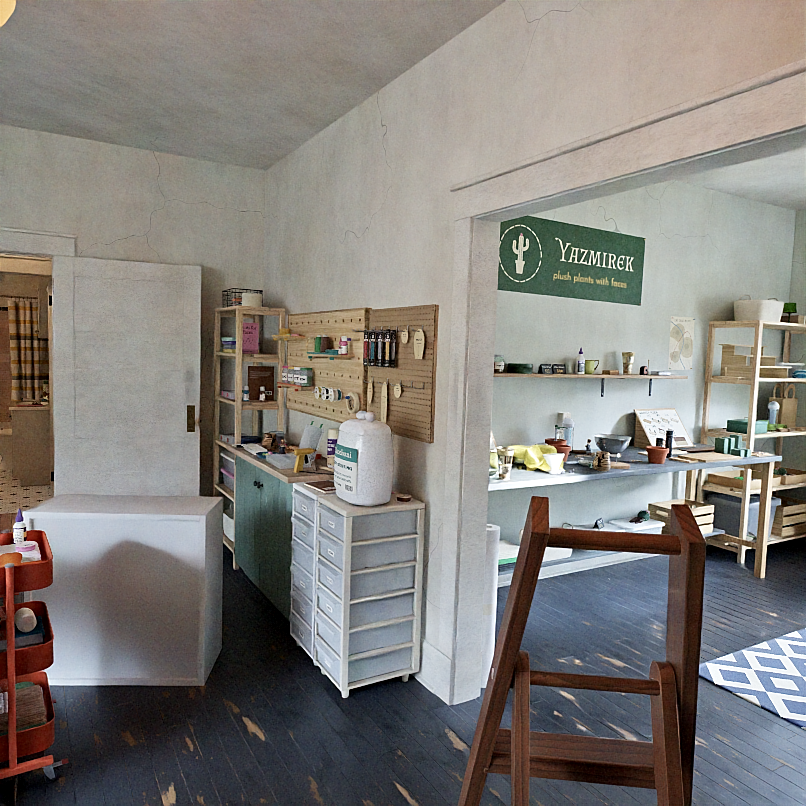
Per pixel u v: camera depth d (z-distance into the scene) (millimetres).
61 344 4132
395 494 2978
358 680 2890
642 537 1079
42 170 4054
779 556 4956
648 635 3461
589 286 4314
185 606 2786
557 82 2143
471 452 2643
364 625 2743
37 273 5378
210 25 2622
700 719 2667
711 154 1665
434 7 2428
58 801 2071
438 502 2799
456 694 2715
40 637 2211
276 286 4582
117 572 2756
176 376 4415
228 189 4644
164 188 4425
